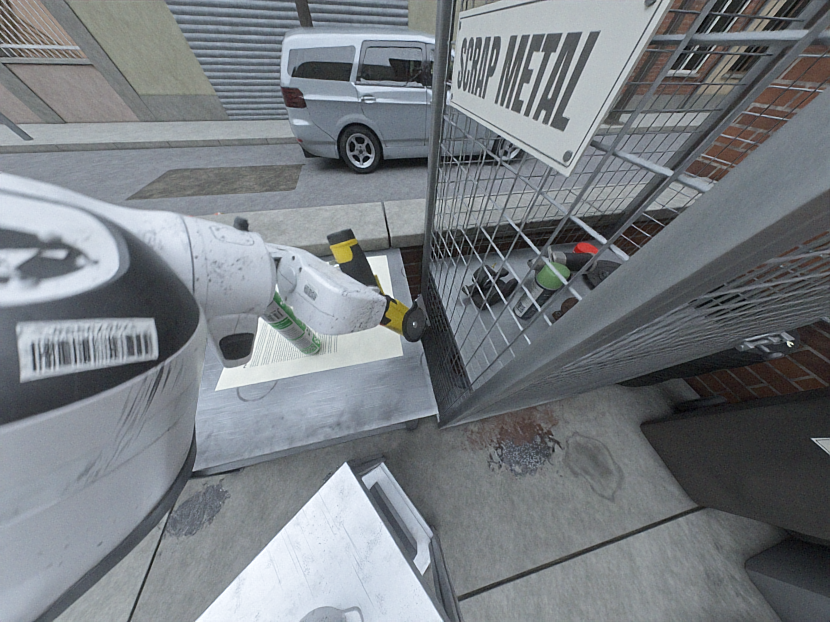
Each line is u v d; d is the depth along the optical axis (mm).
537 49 183
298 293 197
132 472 83
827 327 861
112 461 73
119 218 113
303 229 718
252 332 183
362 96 2599
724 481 847
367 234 707
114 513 86
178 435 101
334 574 381
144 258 83
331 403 427
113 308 65
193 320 88
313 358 486
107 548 94
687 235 107
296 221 749
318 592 368
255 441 383
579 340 179
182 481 126
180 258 125
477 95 286
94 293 63
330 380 456
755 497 772
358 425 403
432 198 612
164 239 122
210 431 392
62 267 63
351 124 2855
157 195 2719
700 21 101
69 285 61
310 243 670
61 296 58
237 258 149
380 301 213
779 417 693
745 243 91
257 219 751
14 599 73
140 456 83
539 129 194
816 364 896
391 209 818
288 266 216
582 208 858
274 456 866
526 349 254
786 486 701
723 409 842
